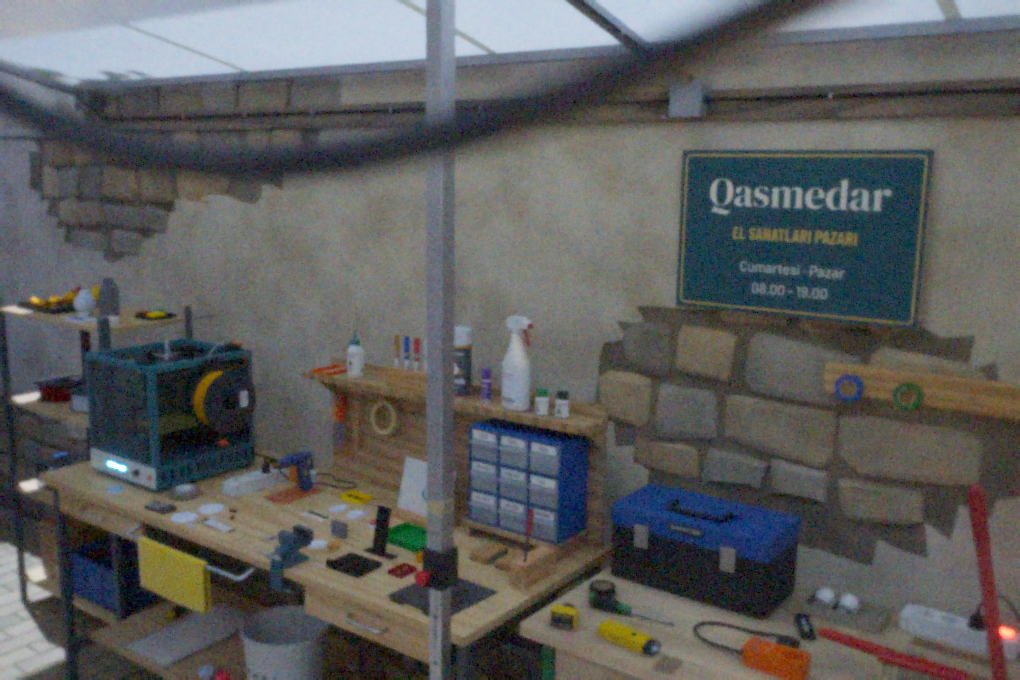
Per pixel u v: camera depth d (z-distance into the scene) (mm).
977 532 1591
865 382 2228
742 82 2338
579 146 2636
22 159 4400
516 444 2517
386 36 2692
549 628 2085
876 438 2258
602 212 2622
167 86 3693
